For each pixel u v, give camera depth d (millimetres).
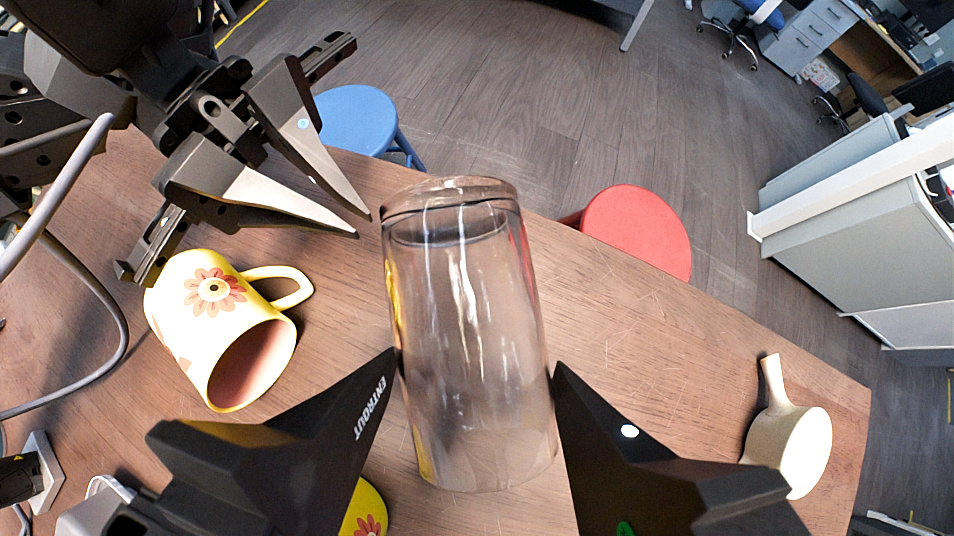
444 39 1251
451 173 1077
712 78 1368
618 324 238
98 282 128
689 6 1555
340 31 124
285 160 255
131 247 227
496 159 1099
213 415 202
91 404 186
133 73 63
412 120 1123
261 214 129
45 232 79
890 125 477
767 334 245
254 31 1268
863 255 680
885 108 1028
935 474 859
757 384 232
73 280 212
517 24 1313
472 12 1322
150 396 198
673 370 232
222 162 89
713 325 243
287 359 216
